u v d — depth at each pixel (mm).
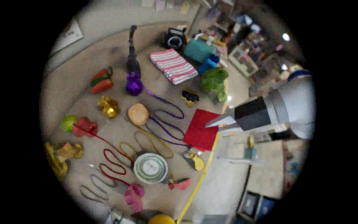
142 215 127
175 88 349
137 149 219
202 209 772
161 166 212
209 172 1092
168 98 320
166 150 247
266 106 113
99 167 151
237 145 1494
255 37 2297
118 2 109
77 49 113
